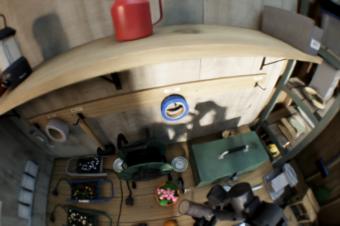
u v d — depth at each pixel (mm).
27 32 198
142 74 427
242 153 524
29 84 149
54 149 652
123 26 184
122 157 586
